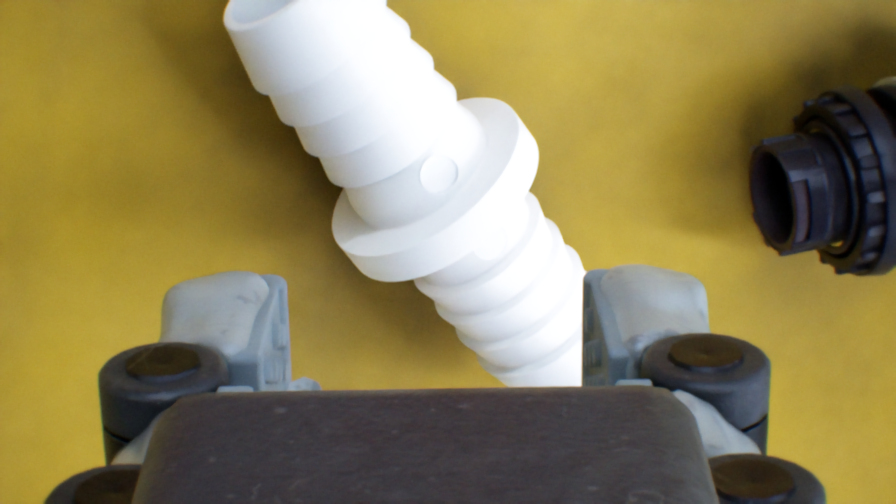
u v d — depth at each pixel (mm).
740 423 191
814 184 289
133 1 257
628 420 110
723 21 298
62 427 272
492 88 284
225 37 264
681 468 105
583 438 108
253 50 245
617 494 102
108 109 260
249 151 271
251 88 268
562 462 105
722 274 313
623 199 300
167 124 264
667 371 192
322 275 282
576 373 276
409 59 252
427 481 104
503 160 257
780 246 297
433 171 255
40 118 256
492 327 270
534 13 283
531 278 268
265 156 272
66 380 270
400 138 252
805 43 306
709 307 314
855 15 309
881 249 291
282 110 252
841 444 336
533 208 270
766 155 300
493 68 283
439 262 256
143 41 259
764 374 192
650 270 215
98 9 255
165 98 263
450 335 295
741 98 304
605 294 211
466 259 263
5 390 266
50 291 264
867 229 288
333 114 248
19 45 252
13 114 254
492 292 266
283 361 216
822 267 322
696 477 104
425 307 291
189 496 102
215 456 107
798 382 328
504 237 264
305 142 256
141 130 263
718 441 181
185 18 261
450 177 257
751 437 192
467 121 260
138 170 264
